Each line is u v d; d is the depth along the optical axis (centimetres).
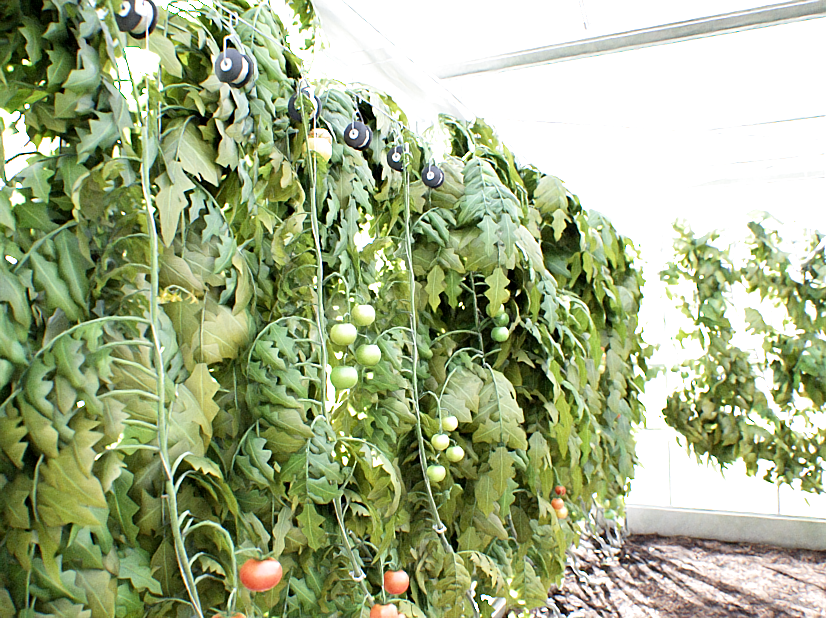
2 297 109.2
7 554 113.9
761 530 565.0
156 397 118.7
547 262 369.0
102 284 116.2
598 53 315.9
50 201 128.2
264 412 151.9
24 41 125.3
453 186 245.8
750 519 568.4
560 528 306.7
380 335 203.2
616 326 467.9
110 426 109.2
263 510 171.1
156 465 134.3
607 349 470.0
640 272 563.8
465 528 271.3
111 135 127.7
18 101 133.3
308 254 170.6
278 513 171.4
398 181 236.5
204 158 151.0
